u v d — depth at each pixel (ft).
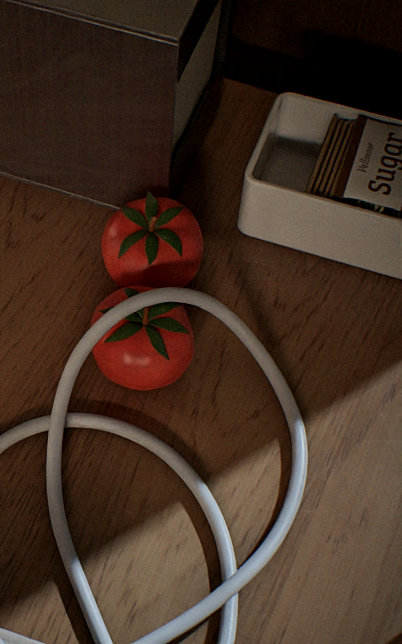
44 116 2.363
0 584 2.111
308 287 2.383
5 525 2.167
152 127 2.262
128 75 2.180
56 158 2.450
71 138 2.382
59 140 2.402
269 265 2.415
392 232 2.271
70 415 2.242
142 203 2.337
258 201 2.349
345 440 2.209
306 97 2.414
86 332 2.191
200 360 2.314
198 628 2.049
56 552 2.135
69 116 2.333
